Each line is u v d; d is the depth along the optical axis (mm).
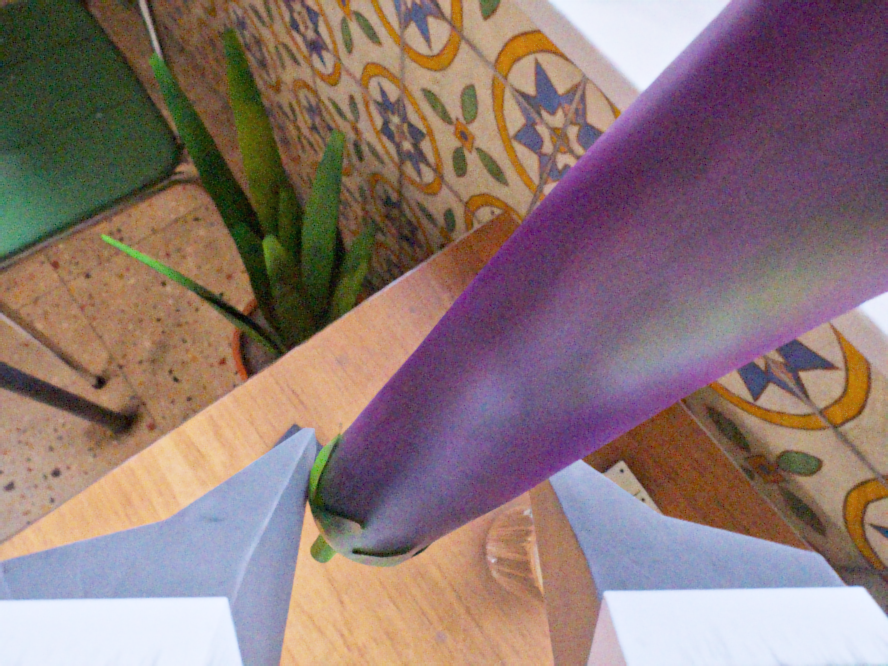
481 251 463
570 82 393
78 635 71
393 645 367
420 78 555
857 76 56
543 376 85
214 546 88
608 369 81
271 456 121
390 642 367
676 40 318
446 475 100
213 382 1150
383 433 107
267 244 454
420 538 116
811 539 479
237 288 1218
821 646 73
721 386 456
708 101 65
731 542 92
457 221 684
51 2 865
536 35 393
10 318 836
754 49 62
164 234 1241
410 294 446
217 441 397
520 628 377
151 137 807
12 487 1053
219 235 1253
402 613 373
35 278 1183
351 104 738
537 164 481
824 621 76
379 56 597
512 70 436
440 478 101
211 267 1227
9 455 1070
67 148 781
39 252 774
